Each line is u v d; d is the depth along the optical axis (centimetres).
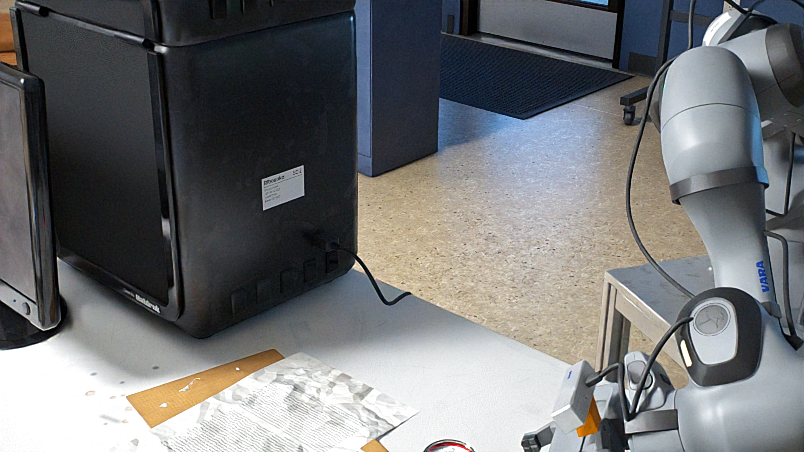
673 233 328.4
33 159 121.4
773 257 162.1
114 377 135.6
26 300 130.7
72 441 122.9
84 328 147.0
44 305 128.2
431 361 140.0
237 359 140.0
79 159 146.2
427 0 364.0
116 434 124.3
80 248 153.9
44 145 121.8
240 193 137.4
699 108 115.1
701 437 98.9
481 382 135.5
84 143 143.9
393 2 351.1
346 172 151.4
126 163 137.7
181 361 139.3
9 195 127.7
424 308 153.5
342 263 156.7
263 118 136.6
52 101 146.6
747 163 112.7
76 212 151.4
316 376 135.8
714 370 99.6
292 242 147.3
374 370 137.8
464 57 514.8
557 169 378.4
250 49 131.7
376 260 308.5
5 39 360.1
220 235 136.9
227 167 134.4
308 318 150.4
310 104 142.2
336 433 124.2
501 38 550.9
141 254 142.1
